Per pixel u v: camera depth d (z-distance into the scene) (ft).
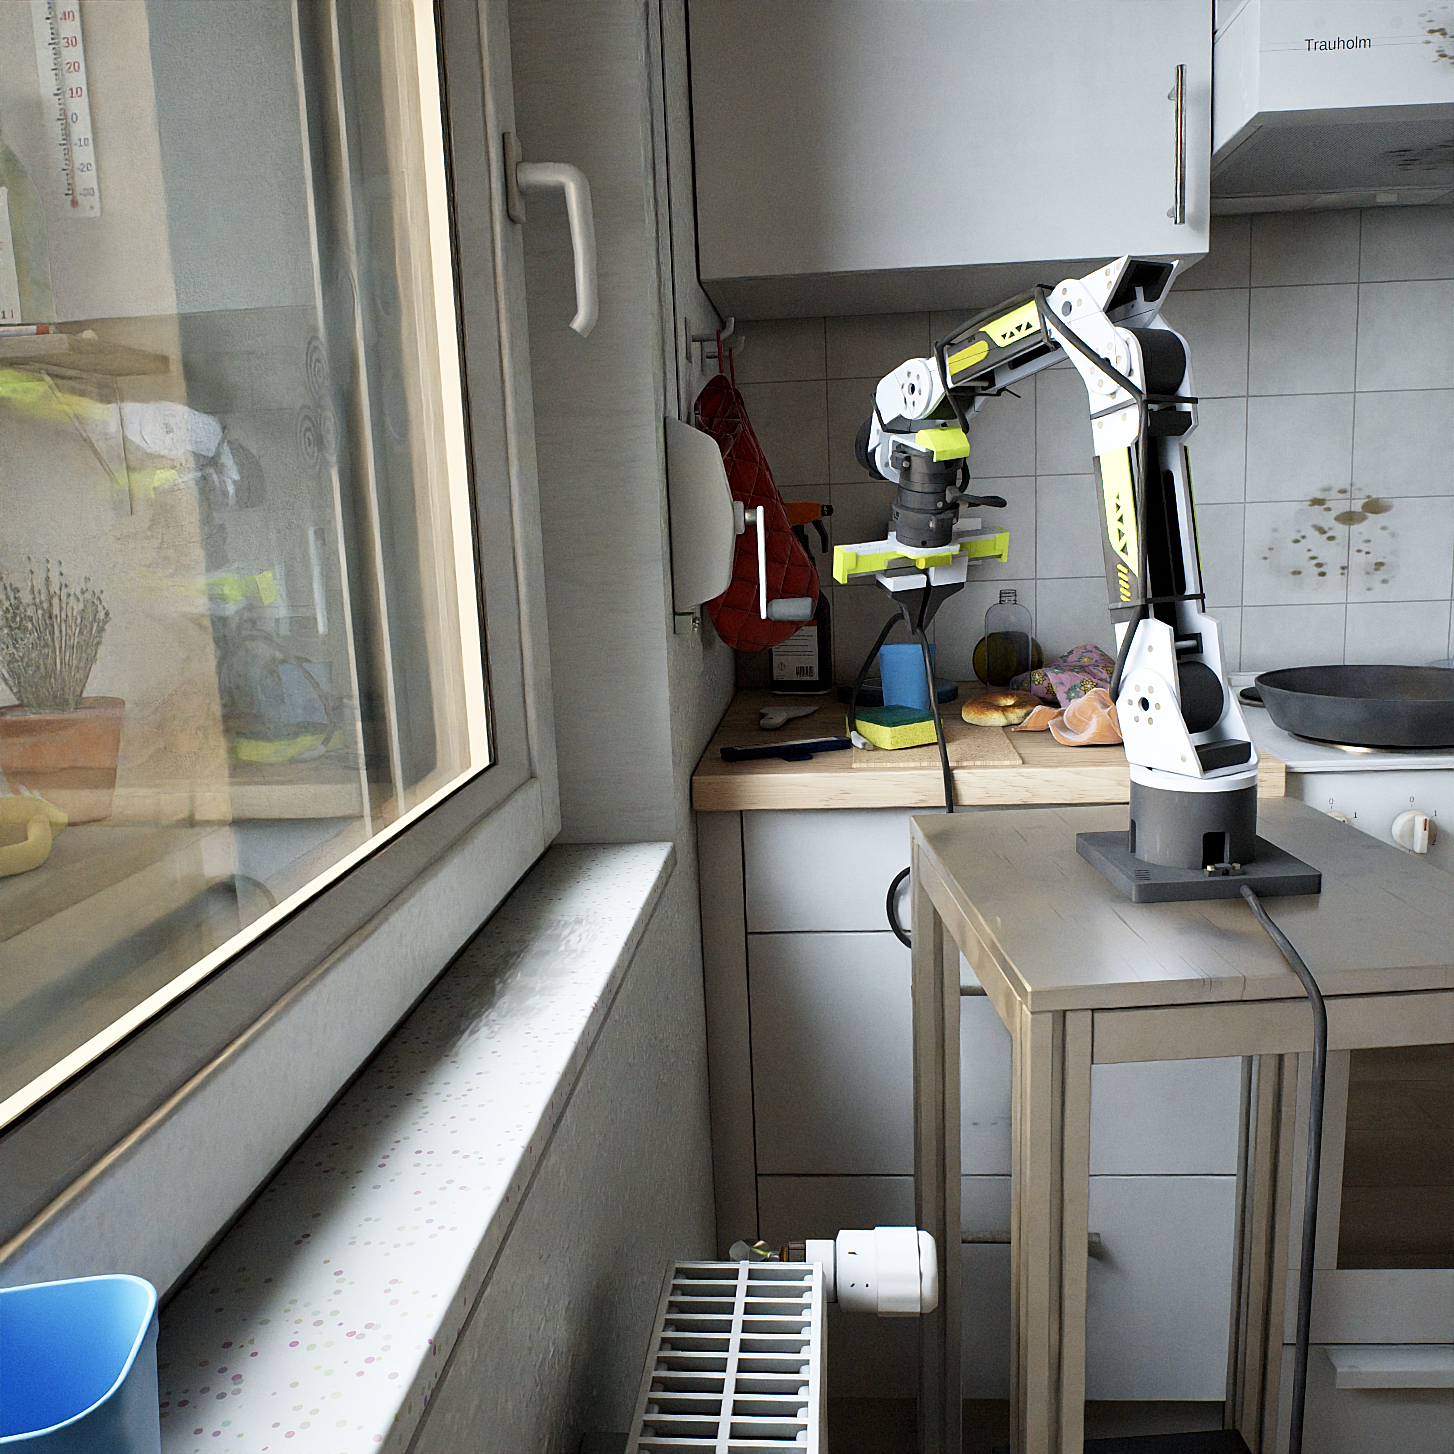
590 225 3.196
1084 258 4.563
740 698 5.708
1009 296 5.337
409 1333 1.492
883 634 4.344
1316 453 5.618
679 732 3.876
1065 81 4.455
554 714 3.698
